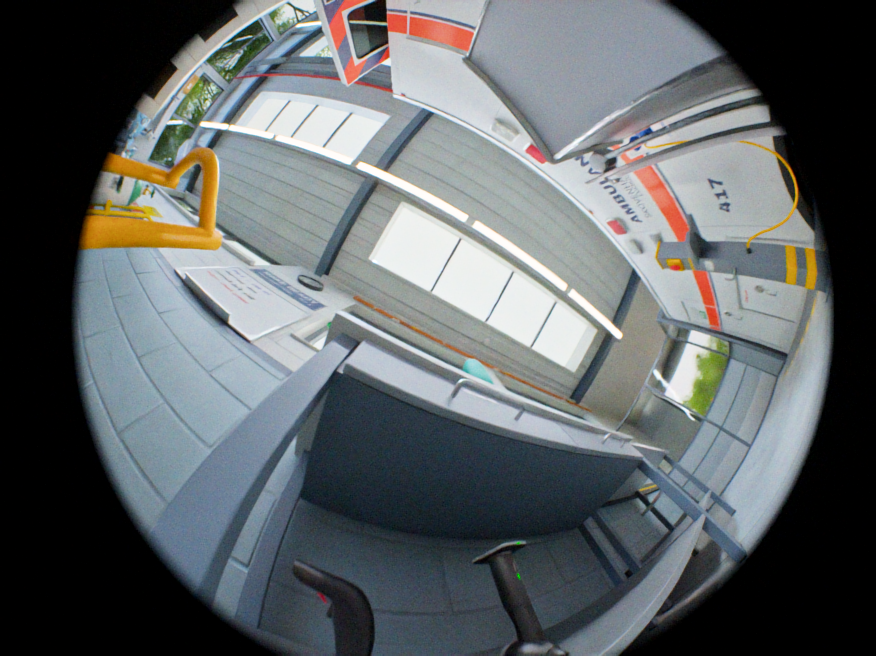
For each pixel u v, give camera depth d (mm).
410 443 320
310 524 283
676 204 833
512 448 355
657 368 4218
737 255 389
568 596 211
